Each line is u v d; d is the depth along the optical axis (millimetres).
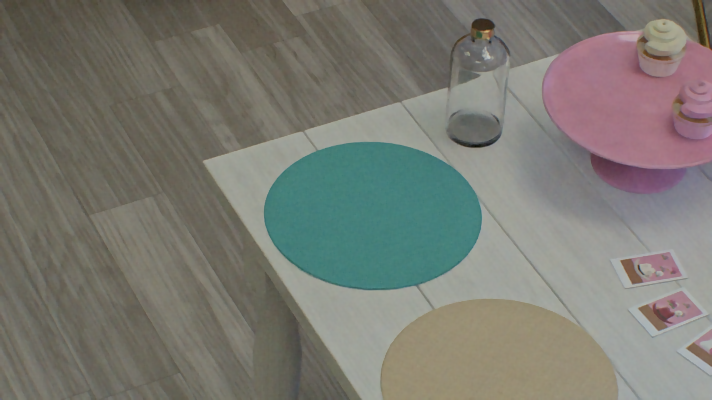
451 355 2376
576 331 2411
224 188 2591
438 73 3984
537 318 2426
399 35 4073
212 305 3482
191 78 3950
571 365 2369
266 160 2635
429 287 2466
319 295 2450
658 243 2537
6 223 3622
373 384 2342
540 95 2753
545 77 2597
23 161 3750
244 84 3940
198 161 3765
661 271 2497
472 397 2327
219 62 3990
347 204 2570
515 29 4099
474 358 2373
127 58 3991
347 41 4053
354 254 2501
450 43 4058
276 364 2795
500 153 2659
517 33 4089
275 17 4106
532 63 2805
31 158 3757
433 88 3948
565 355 2381
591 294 2465
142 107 3878
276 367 2799
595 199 2596
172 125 3841
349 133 2681
